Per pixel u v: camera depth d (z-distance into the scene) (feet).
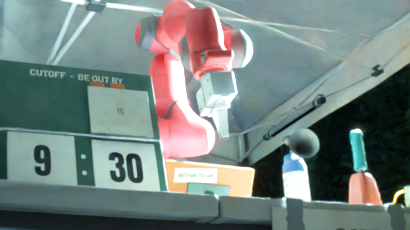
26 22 13.873
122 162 5.413
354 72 13.649
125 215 5.083
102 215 5.054
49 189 4.660
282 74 14.922
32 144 5.228
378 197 5.996
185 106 7.395
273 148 15.975
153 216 5.144
